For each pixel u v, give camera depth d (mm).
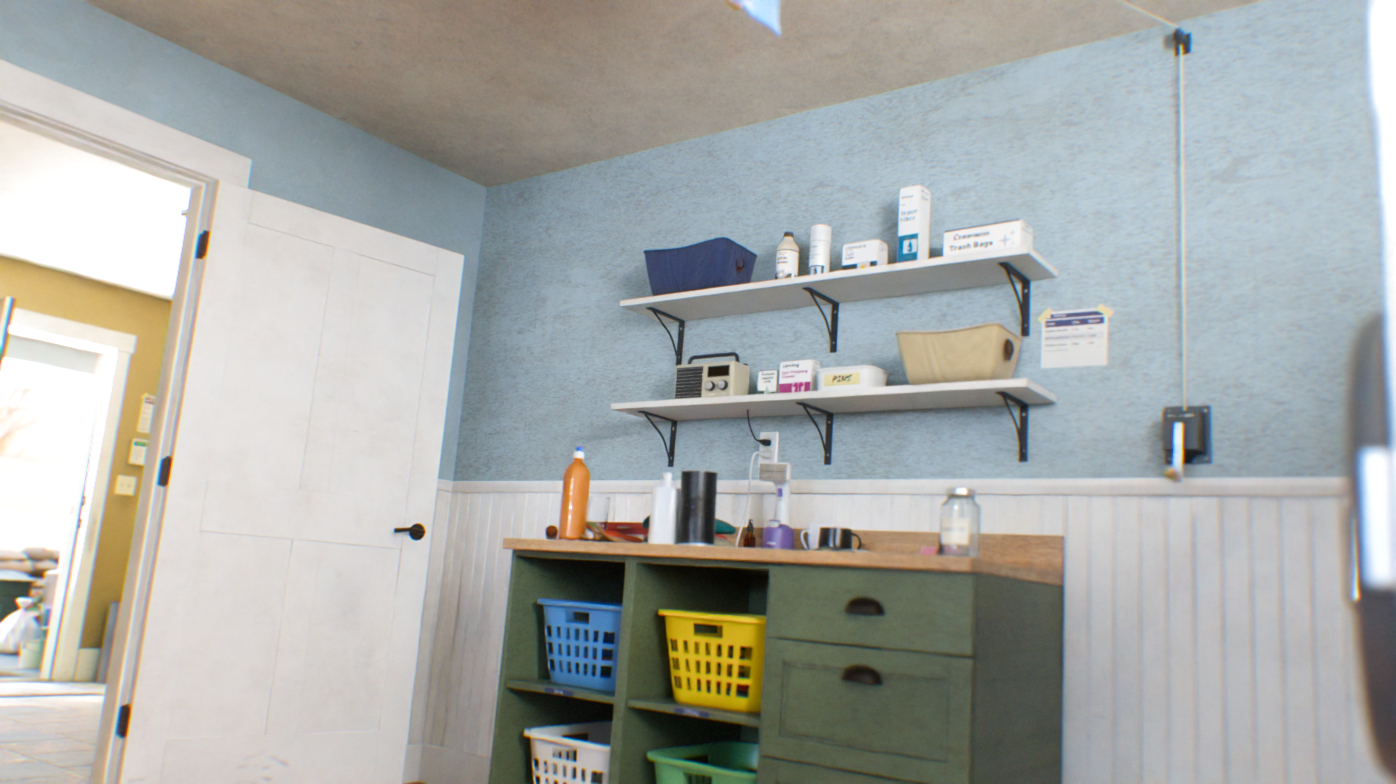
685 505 2850
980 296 3129
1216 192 2791
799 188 3594
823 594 2547
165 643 3303
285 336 3657
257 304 3600
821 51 3239
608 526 3445
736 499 3502
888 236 3353
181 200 5031
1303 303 2619
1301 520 2532
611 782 2836
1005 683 2452
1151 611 2689
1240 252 2728
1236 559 2598
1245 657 2546
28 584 8325
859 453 3266
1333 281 2589
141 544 3369
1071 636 2792
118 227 5524
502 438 4219
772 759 2543
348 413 3793
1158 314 2819
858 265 3229
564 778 3020
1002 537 2929
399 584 3863
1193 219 2812
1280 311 2646
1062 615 2805
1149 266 2857
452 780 3998
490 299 4423
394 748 3797
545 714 3273
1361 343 1067
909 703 2377
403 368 3957
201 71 3562
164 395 3465
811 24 3092
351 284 3831
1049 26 3010
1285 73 2747
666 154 3988
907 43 3157
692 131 3867
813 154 3586
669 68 3414
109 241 5786
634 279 3962
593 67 3444
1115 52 3028
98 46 3295
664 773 2811
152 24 3377
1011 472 2972
